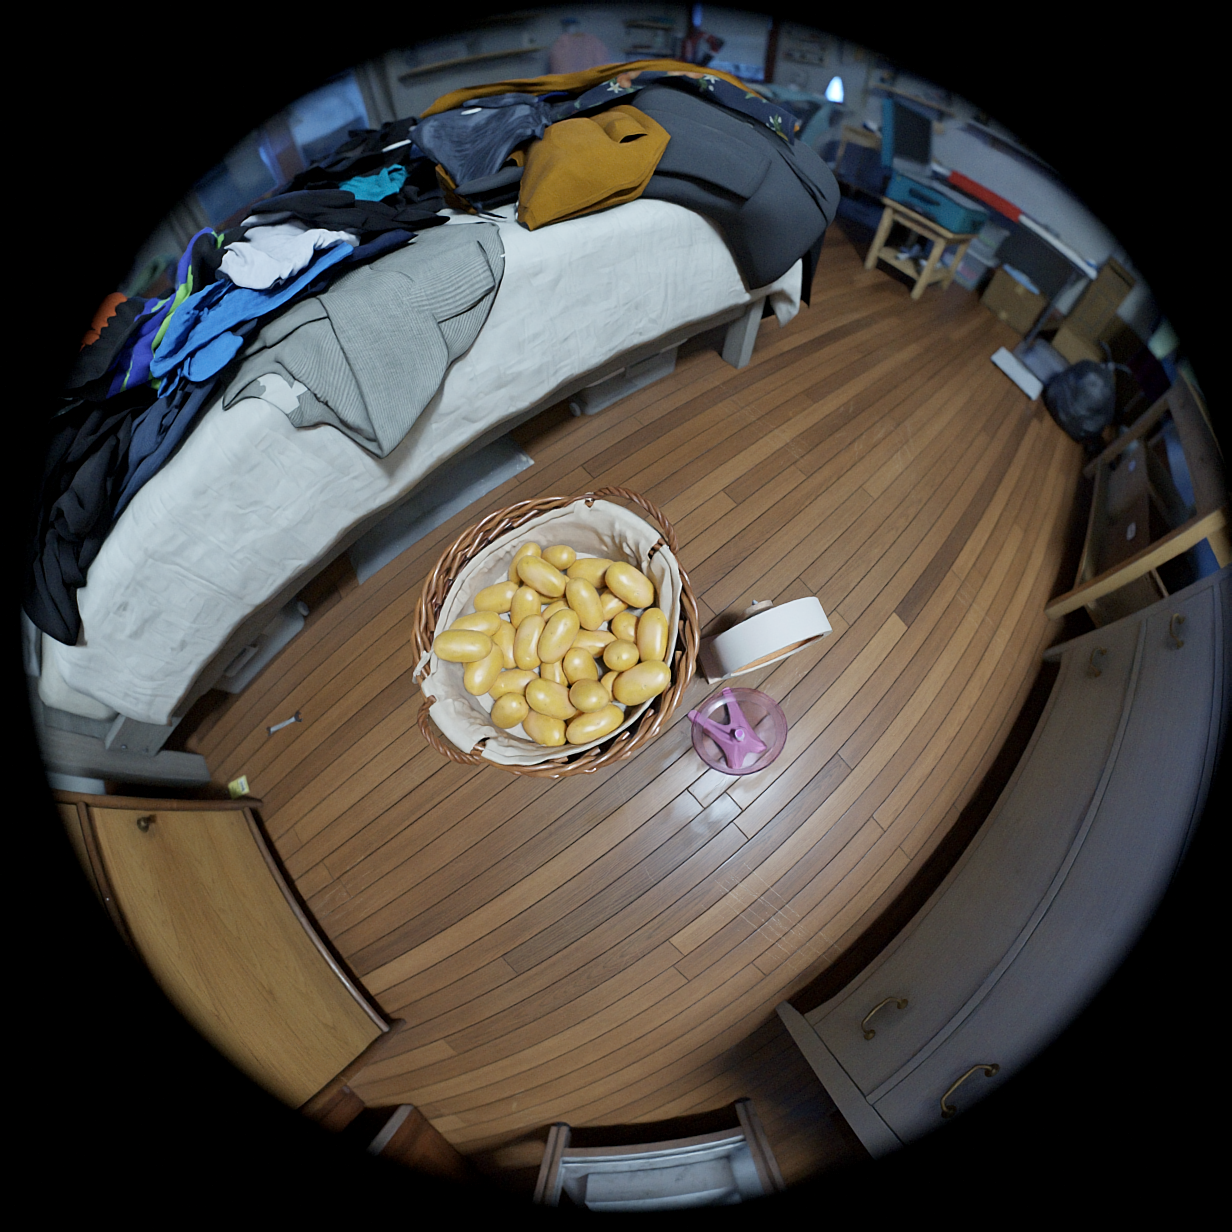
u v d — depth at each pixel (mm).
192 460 334
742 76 1491
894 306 1421
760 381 1156
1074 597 768
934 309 1466
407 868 703
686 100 382
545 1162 313
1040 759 593
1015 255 1352
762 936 660
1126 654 494
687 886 706
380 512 738
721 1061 541
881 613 897
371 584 925
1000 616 892
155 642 402
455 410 589
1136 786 296
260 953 405
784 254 646
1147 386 871
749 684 846
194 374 291
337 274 431
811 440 1074
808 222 577
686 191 491
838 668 854
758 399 1126
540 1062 540
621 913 686
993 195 930
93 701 365
